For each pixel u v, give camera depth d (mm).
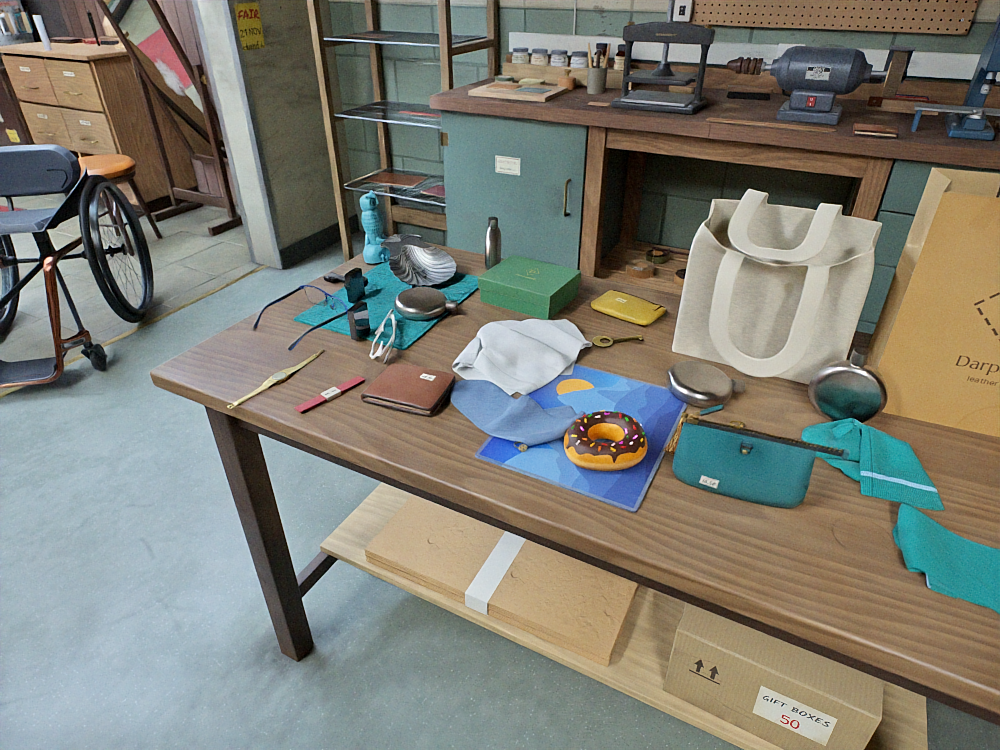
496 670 1385
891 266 1909
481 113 2244
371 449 836
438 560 1338
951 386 844
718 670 1042
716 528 718
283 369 999
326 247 3403
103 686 1358
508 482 782
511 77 2504
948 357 828
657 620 1261
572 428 807
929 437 852
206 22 2648
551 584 1286
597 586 1282
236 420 1060
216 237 3535
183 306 2833
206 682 1365
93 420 2140
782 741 1045
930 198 824
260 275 3110
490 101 2209
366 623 1484
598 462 774
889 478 769
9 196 2477
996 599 632
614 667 1178
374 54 2974
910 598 639
